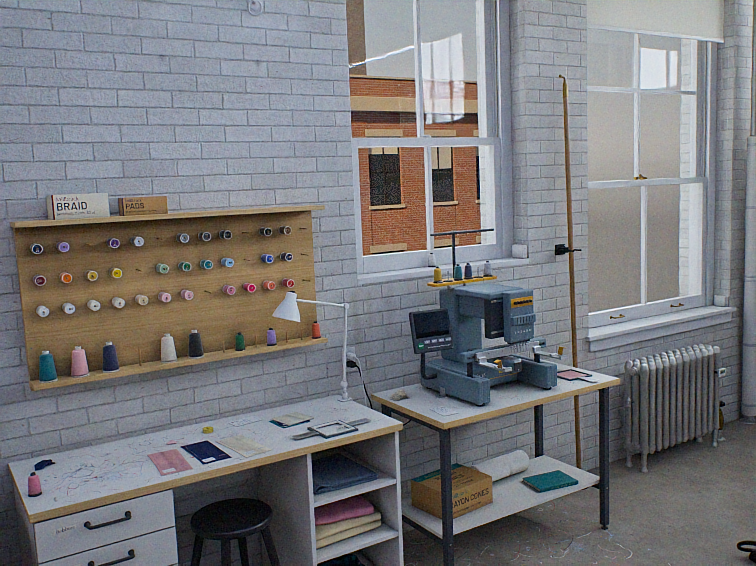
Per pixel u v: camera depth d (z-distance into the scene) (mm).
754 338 5147
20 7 2680
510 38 4058
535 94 4036
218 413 3215
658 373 4437
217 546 3264
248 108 3171
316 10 3302
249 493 3325
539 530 3770
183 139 3034
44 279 2698
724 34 4987
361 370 3587
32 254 2726
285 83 3252
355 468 3150
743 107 5051
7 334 2747
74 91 2800
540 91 4053
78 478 2584
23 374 2787
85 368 2791
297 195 3328
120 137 2902
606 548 3560
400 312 3681
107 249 2866
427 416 3174
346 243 3484
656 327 4700
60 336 2802
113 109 2879
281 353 3352
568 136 4093
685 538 3625
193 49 3025
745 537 3610
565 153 4107
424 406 3317
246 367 3266
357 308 3546
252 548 3356
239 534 2711
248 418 3181
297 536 2992
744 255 5202
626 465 4546
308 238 3323
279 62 3229
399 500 3090
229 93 3121
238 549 3319
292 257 3220
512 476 3829
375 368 3630
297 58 3273
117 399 2980
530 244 4109
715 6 4874
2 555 2801
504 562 3469
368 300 3575
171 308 3019
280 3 3209
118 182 2912
